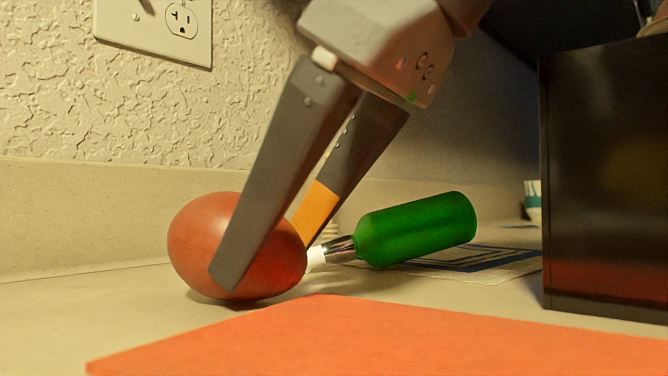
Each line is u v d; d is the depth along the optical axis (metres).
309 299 0.230
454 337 0.165
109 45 0.381
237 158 0.485
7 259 0.307
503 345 0.156
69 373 0.143
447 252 0.454
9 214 0.309
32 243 0.319
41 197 0.324
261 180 0.190
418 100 0.227
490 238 0.627
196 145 0.445
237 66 0.488
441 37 0.197
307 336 0.168
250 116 0.501
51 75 0.346
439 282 0.296
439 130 0.879
